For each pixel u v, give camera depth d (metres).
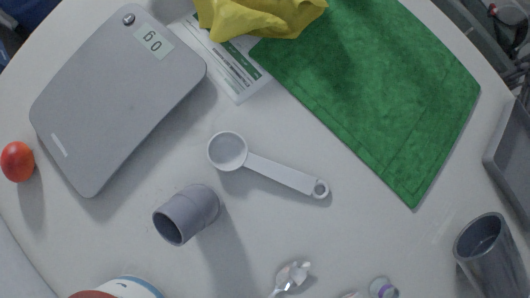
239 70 0.347
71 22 0.349
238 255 0.315
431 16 0.380
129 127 0.313
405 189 0.332
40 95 0.312
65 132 0.307
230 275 0.311
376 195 0.333
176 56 0.328
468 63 0.372
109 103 0.316
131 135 0.311
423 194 0.332
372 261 0.321
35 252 0.296
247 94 0.343
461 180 0.342
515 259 0.227
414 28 0.369
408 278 0.319
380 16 0.368
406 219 0.330
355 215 0.328
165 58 0.327
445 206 0.335
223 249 0.315
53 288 0.290
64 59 0.340
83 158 0.304
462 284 0.319
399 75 0.354
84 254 0.303
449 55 0.366
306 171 0.333
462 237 0.301
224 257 0.314
